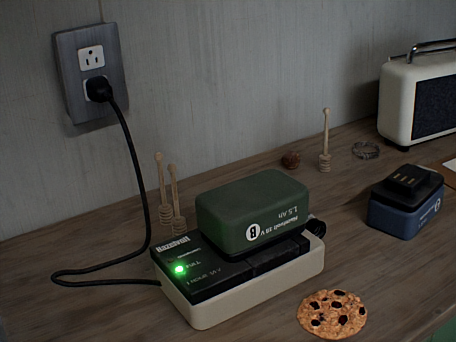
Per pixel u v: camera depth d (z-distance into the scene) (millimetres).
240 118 843
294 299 548
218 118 819
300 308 525
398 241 626
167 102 758
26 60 619
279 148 900
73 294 577
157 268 553
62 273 590
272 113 876
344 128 961
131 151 585
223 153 851
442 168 784
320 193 750
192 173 832
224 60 783
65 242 677
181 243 557
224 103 814
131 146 584
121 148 745
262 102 855
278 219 523
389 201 620
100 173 741
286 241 546
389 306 522
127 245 664
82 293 579
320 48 879
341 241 638
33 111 651
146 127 754
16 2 583
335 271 586
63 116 677
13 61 610
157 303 558
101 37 620
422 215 622
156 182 801
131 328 523
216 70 782
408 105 798
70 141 696
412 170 649
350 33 905
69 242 677
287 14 813
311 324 496
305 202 537
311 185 774
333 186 766
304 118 921
